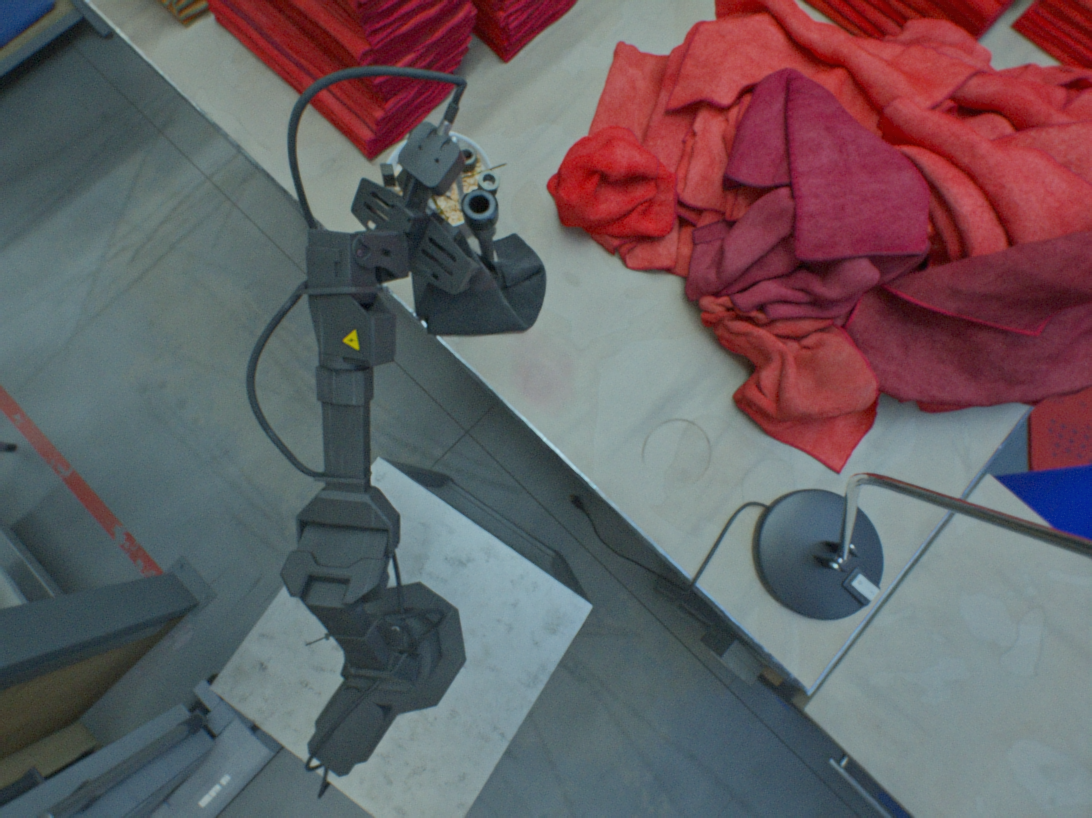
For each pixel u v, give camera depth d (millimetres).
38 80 1840
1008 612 662
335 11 611
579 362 718
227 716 1359
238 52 807
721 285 652
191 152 1793
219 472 1582
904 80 614
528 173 774
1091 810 619
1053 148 515
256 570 1528
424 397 1637
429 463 1597
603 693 1477
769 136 609
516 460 1602
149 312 1678
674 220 694
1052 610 663
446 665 798
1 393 1619
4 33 1672
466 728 790
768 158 614
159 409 1617
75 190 1759
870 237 536
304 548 479
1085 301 487
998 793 621
